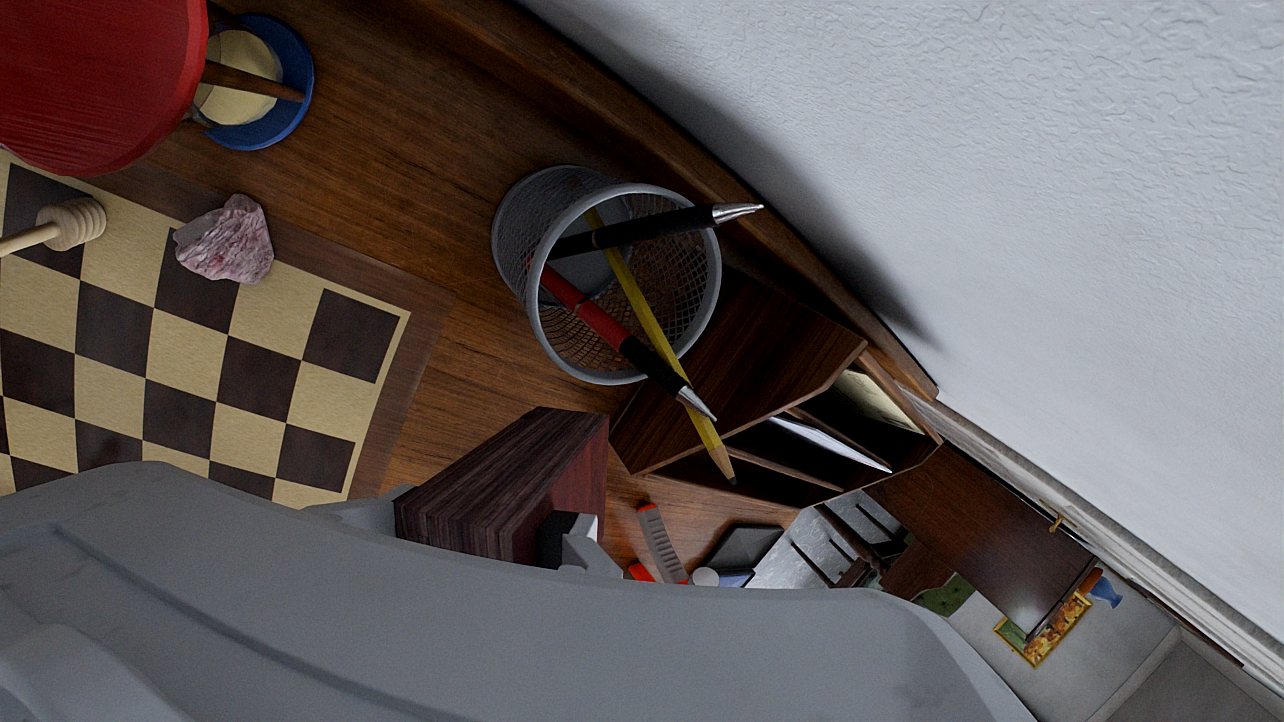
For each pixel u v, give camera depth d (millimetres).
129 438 156
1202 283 52
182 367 163
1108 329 95
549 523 112
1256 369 52
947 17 51
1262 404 57
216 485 75
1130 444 151
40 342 113
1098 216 64
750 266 320
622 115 170
